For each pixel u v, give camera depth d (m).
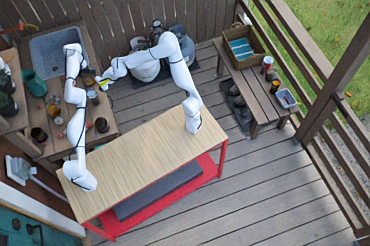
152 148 2.075
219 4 3.128
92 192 1.961
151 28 2.860
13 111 1.740
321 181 2.775
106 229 2.540
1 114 1.784
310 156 2.745
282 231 2.604
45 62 2.655
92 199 1.941
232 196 2.756
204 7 3.093
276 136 2.992
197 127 2.068
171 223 2.679
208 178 2.687
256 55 2.871
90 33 2.885
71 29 2.598
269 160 2.888
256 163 2.881
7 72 1.752
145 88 3.319
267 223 2.639
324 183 2.765
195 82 3.320
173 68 1.690
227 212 2.696
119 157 2.058
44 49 2.666
